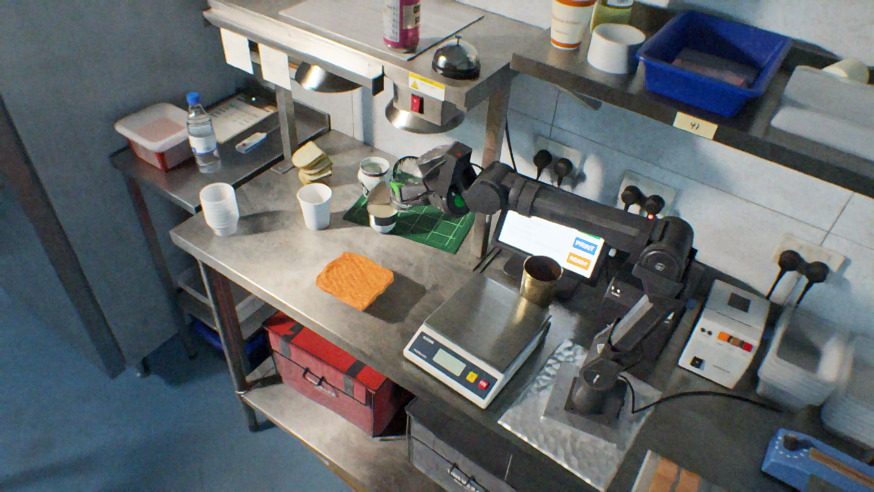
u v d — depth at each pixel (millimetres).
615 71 997
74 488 1893
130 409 2107
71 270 1733
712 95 900
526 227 1368
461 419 1167
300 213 1539
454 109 1111
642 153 1314
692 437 1139
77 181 1635
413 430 1607
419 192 1077
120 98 1639
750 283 1337
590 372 1057
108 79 1587
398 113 1267
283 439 2062
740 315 1206
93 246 1762
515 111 1442
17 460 1946
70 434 2024
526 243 1374
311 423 1846
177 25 1690
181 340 2335
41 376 2179
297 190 1606
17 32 1358
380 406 1718
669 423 1159
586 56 1039
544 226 1351
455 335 1204
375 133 1755
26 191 1529
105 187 1714
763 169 1185
